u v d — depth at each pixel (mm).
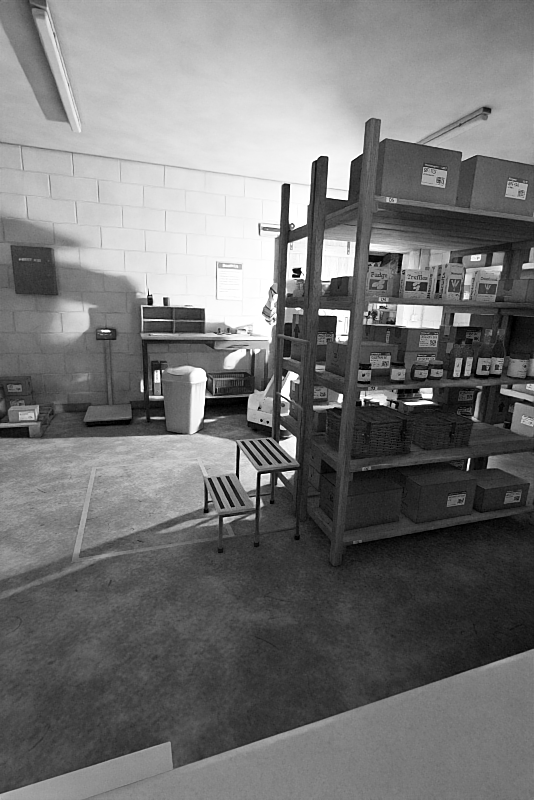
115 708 1266
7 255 3974
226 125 3234
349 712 425
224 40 2184
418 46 2180
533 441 2367
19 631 1544
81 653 1458
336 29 2068
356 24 2026
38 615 1625
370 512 2104
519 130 3147
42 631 1548
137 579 1853
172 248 4447
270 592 1798
